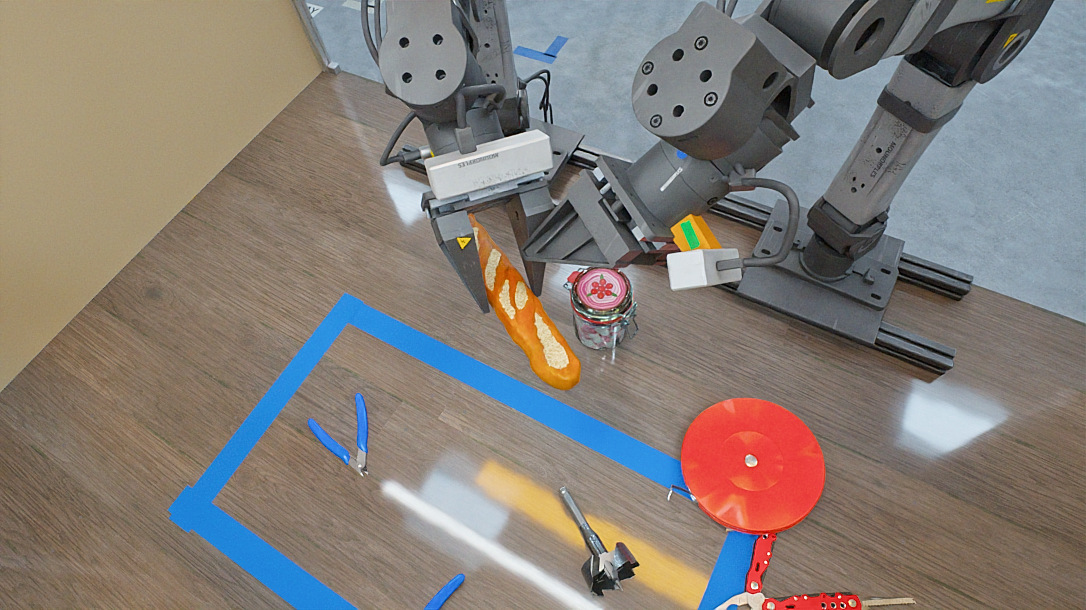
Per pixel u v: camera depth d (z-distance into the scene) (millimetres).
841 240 703
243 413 836
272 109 1139
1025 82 1993
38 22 752
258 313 920
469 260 469
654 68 331
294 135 1120
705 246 407
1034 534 666
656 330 843
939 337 798
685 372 807
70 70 807
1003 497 689
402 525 738
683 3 2374
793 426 718
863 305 793
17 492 805
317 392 842
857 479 716
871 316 784
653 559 692
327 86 1185
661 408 784
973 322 804
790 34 366
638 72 338
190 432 828
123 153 918
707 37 312
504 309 501
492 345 855
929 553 667
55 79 795
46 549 762
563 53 2282
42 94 788
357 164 1065
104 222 934
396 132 462
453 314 887
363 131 1108
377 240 972
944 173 1828
